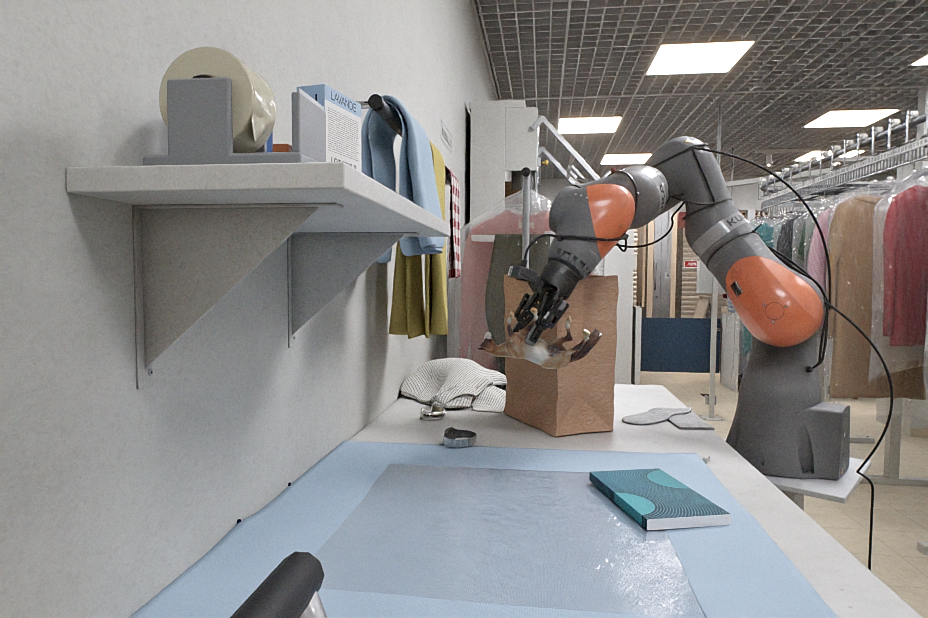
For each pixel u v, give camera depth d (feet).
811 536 2.738
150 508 2.153
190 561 2.405
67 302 1.764
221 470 2.630
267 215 2.010
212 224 2.037
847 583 2.316
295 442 3.421
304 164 1.652
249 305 2.862
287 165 1.658
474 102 10.472
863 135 10.754
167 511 2.252
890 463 12.331
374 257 3.248
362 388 4.692
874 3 11.277
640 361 23.457
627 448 4.141
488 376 5.791
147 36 2.103
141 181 1.715
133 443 2.058
